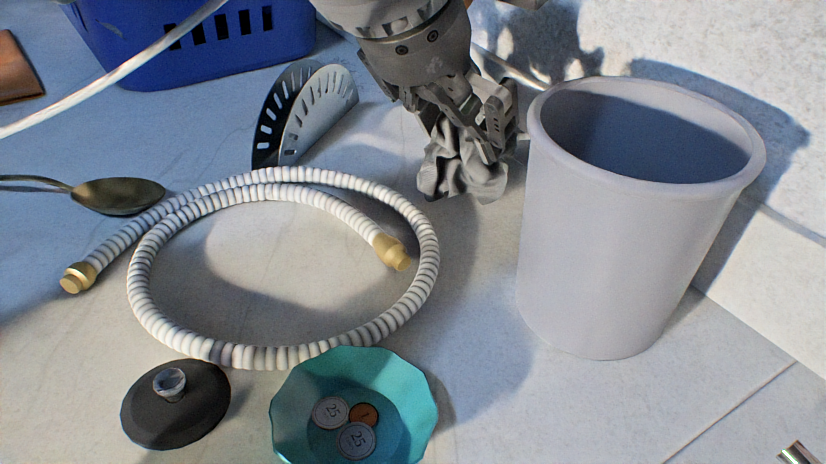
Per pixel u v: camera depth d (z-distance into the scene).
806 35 0.367
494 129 0.435
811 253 0.395
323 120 0.632
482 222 0.544
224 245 0.508
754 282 0.438
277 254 0.502
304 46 0.796
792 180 0.404
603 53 0.501
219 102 0.704
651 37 0.458
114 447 0.363
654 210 0.325
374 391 0.393
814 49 0.366
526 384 0.407
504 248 0.517
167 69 0.702
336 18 0.345
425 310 0.458
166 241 0.503
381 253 0.484
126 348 0.421
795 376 0.420
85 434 0.369
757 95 0.405
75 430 0.371
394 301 0.464
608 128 0.434
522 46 0.580
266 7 0.927
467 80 0.417
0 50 0.785
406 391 0.384
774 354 0.434
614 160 0.448
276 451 0.337
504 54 0.606
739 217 0.431
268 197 0.551
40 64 0.769
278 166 0.565
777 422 0.390
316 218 0.541
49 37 0.836
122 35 0.658
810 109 0.380
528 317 0.437
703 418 0.391
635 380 0.413
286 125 0.564
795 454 0.284
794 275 0.410
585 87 0.412
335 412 0.378
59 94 0.708
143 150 0.619
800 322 0.418
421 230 0.509
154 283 0.471
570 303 0.393
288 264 0.493
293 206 0.553
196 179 0.582
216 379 0.394
